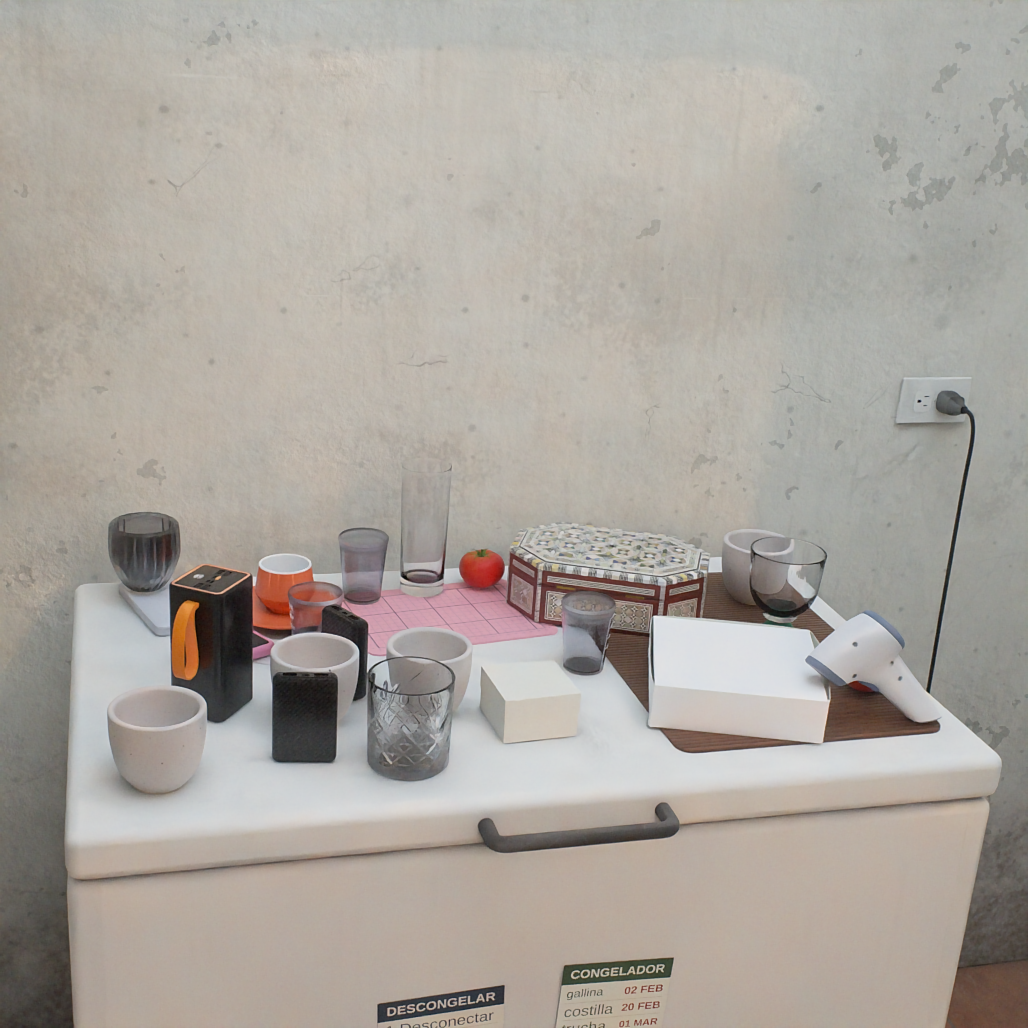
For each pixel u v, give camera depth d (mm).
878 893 1545
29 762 1982
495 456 1996
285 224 1813
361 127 1795
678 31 1853
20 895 2050
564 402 1993
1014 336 2137
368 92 1783
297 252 1829
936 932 1587
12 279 1755
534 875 1424
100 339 1806
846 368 2085
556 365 1971
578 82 1843
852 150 1970
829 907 1535
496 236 1887
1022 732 2410
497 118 1833
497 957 1448
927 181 2014
